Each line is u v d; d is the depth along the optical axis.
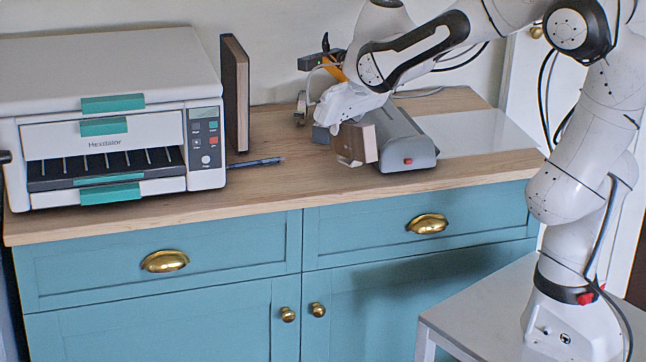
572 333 1.702
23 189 1.772
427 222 2.025
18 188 1.767
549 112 2.503
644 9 2.420
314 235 1.968
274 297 2.017
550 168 1.577
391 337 2.195
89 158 1.871
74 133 1.744
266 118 2.240
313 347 2.123
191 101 1.796
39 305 1.845
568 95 2.494
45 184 1.784
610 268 2.859
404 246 2.060
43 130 1.722
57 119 1.723
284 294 2.022
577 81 2.480
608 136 1.522
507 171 2.036
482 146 2.141
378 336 2.180
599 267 2.854
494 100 2.541
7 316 1.844
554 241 1.679
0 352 1.716
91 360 1.959
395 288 2.123
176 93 1.772
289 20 2.238
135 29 2.132
